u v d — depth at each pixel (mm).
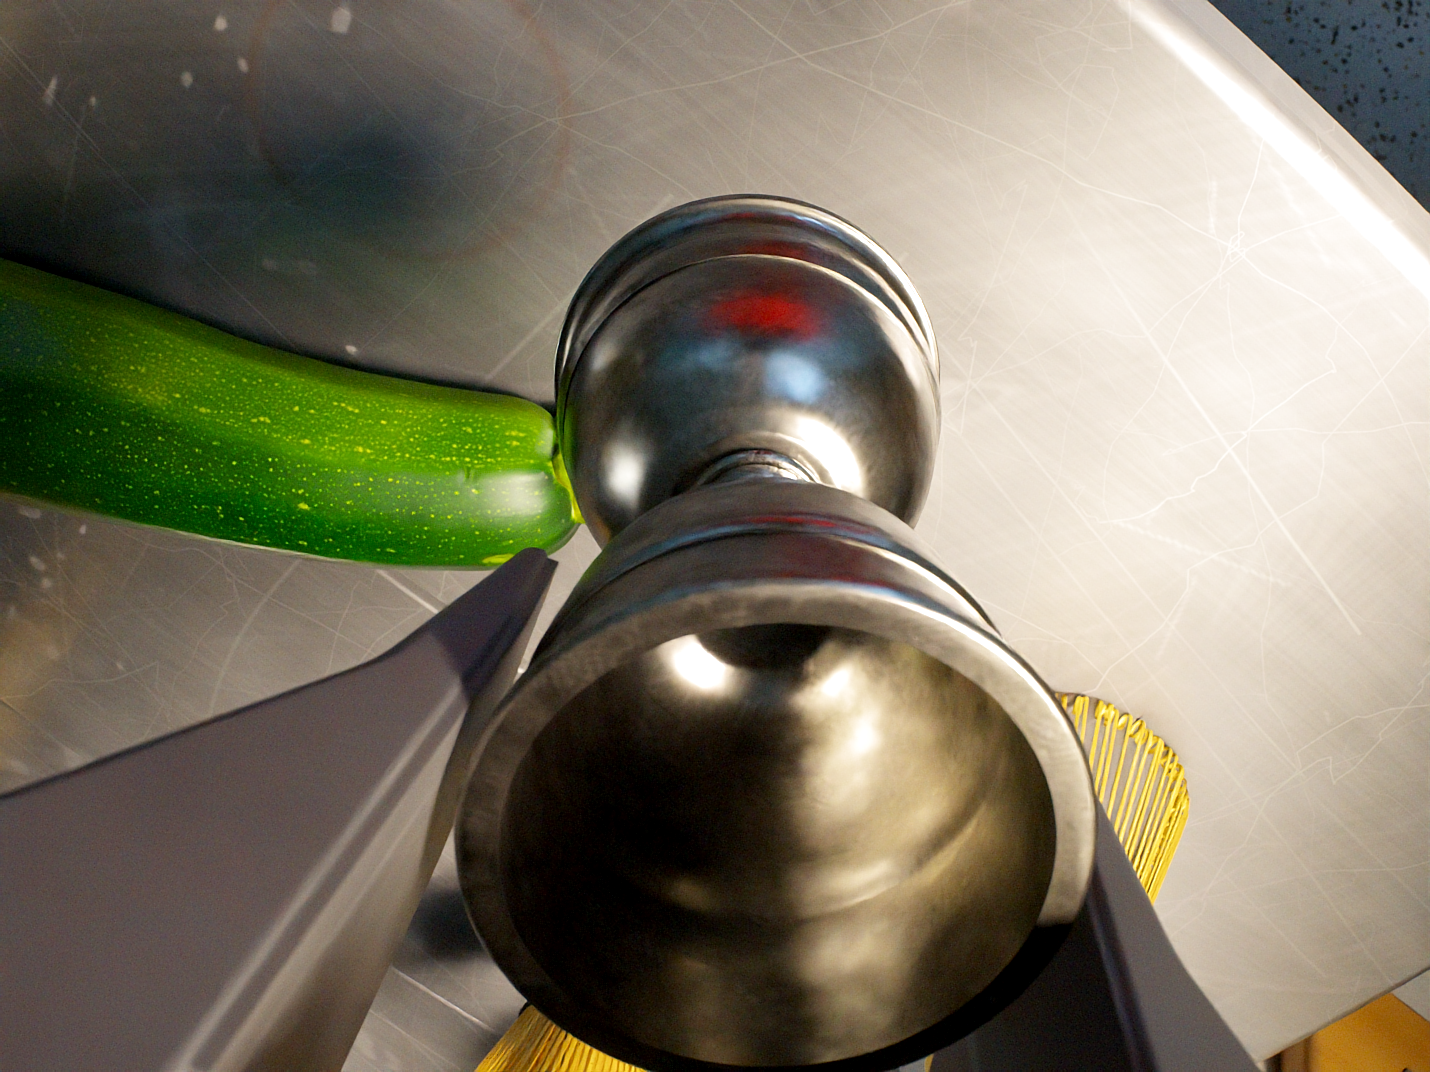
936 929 120
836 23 255
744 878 132
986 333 283
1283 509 289
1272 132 249
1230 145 251
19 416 288
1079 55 249
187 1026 67
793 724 142
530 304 302
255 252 308
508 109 278
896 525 119
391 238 300
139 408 287
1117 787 339
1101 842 118
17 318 291
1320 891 344
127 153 301
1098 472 295
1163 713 324
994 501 304
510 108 278
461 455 291
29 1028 63
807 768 140
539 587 124
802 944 125
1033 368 285
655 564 110
